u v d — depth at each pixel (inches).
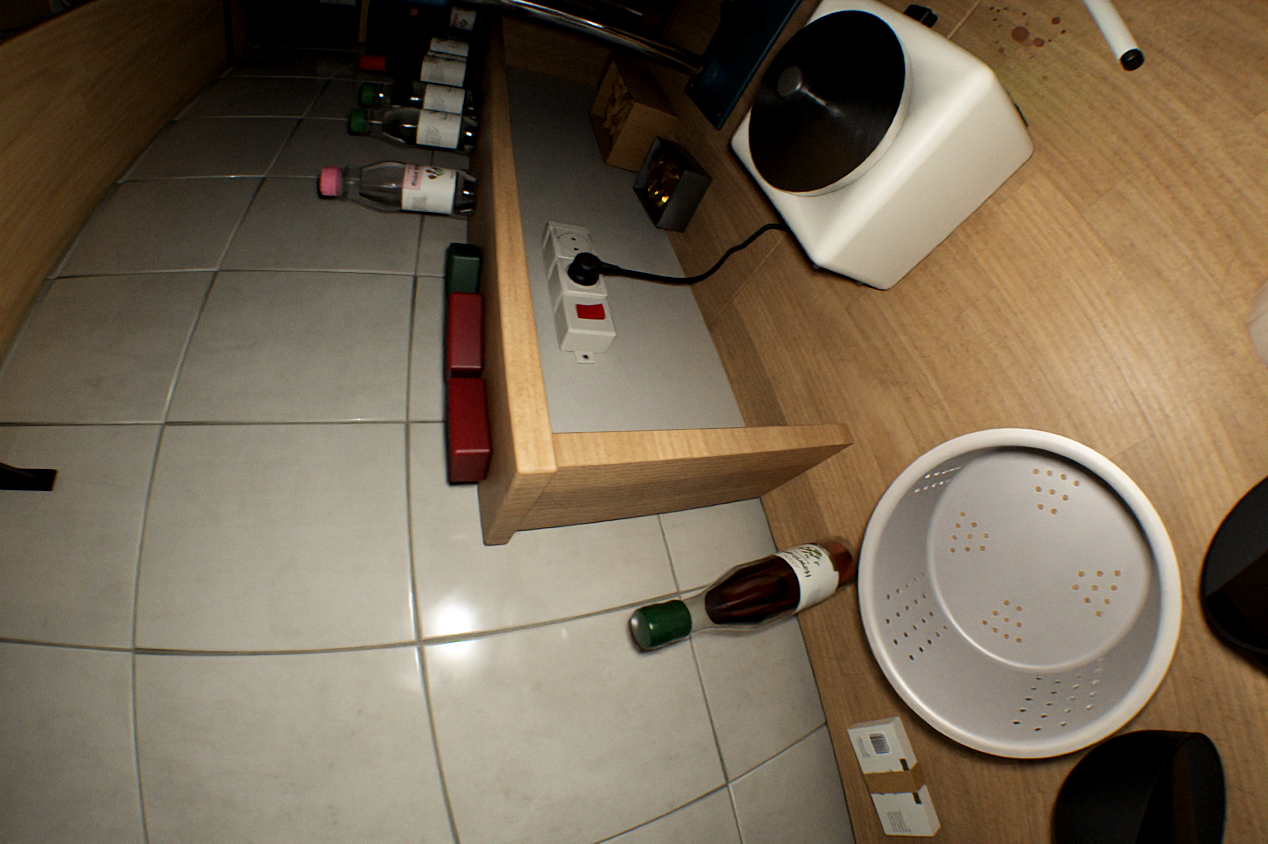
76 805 3.76
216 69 18.74
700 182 21.40
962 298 10.50
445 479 14.44
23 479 6.36
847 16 7.67
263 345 13.49
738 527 18.69
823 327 15.62
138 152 13.56
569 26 15.90
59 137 7.66
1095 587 6.70
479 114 20.12
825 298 15.45
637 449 10.27
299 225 16.76
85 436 8.47
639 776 11.70
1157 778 2.98
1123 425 6.41
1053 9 5.70
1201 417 4.59
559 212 22.51
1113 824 3.15
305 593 10.56
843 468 14.85
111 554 7.70
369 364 15.22
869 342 13.75
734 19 17.26
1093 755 4.79
